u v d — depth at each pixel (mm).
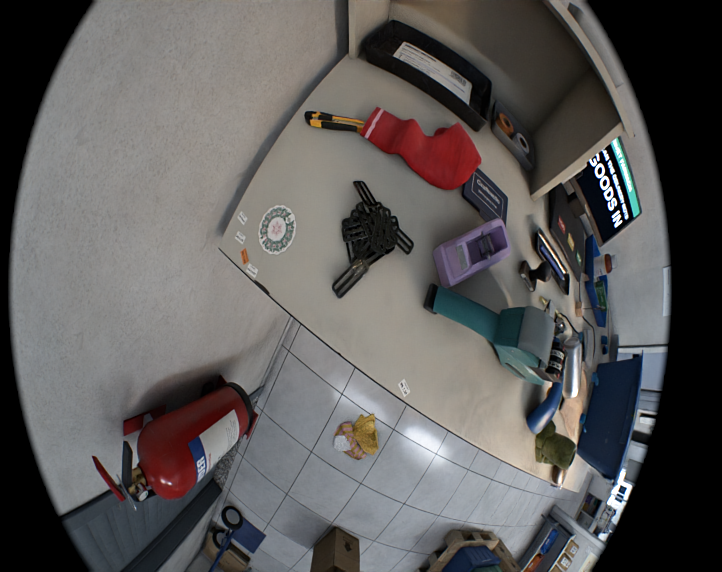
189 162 205
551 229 267
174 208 213
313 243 296
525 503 877
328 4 228
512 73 219
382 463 1077
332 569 869
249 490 1081
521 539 773
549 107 186
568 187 270
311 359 1163
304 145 314
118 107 63
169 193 194
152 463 169
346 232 283
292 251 296
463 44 262
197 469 253
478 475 1008
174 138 162
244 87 223
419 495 1031
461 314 226
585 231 270
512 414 250
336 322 284
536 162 269
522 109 266
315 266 293
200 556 868
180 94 135
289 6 177
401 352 276
